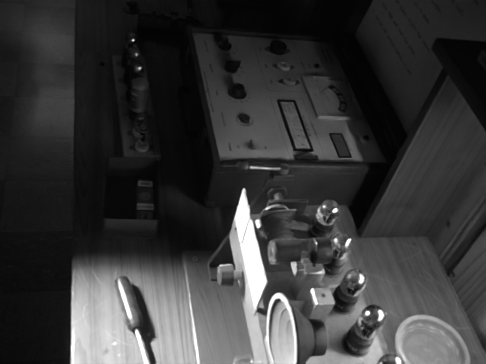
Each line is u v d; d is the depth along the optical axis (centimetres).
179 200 112.3
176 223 108.4
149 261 101.5
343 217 117.9
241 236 81.3
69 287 183.8
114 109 126.3
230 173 105.9
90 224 104.4
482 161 104.4
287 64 130.6
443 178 105.9
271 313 70.8
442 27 111.7
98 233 103.4
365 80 128.6
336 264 80.1
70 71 255.3
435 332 101.9
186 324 94.7
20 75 247.0
